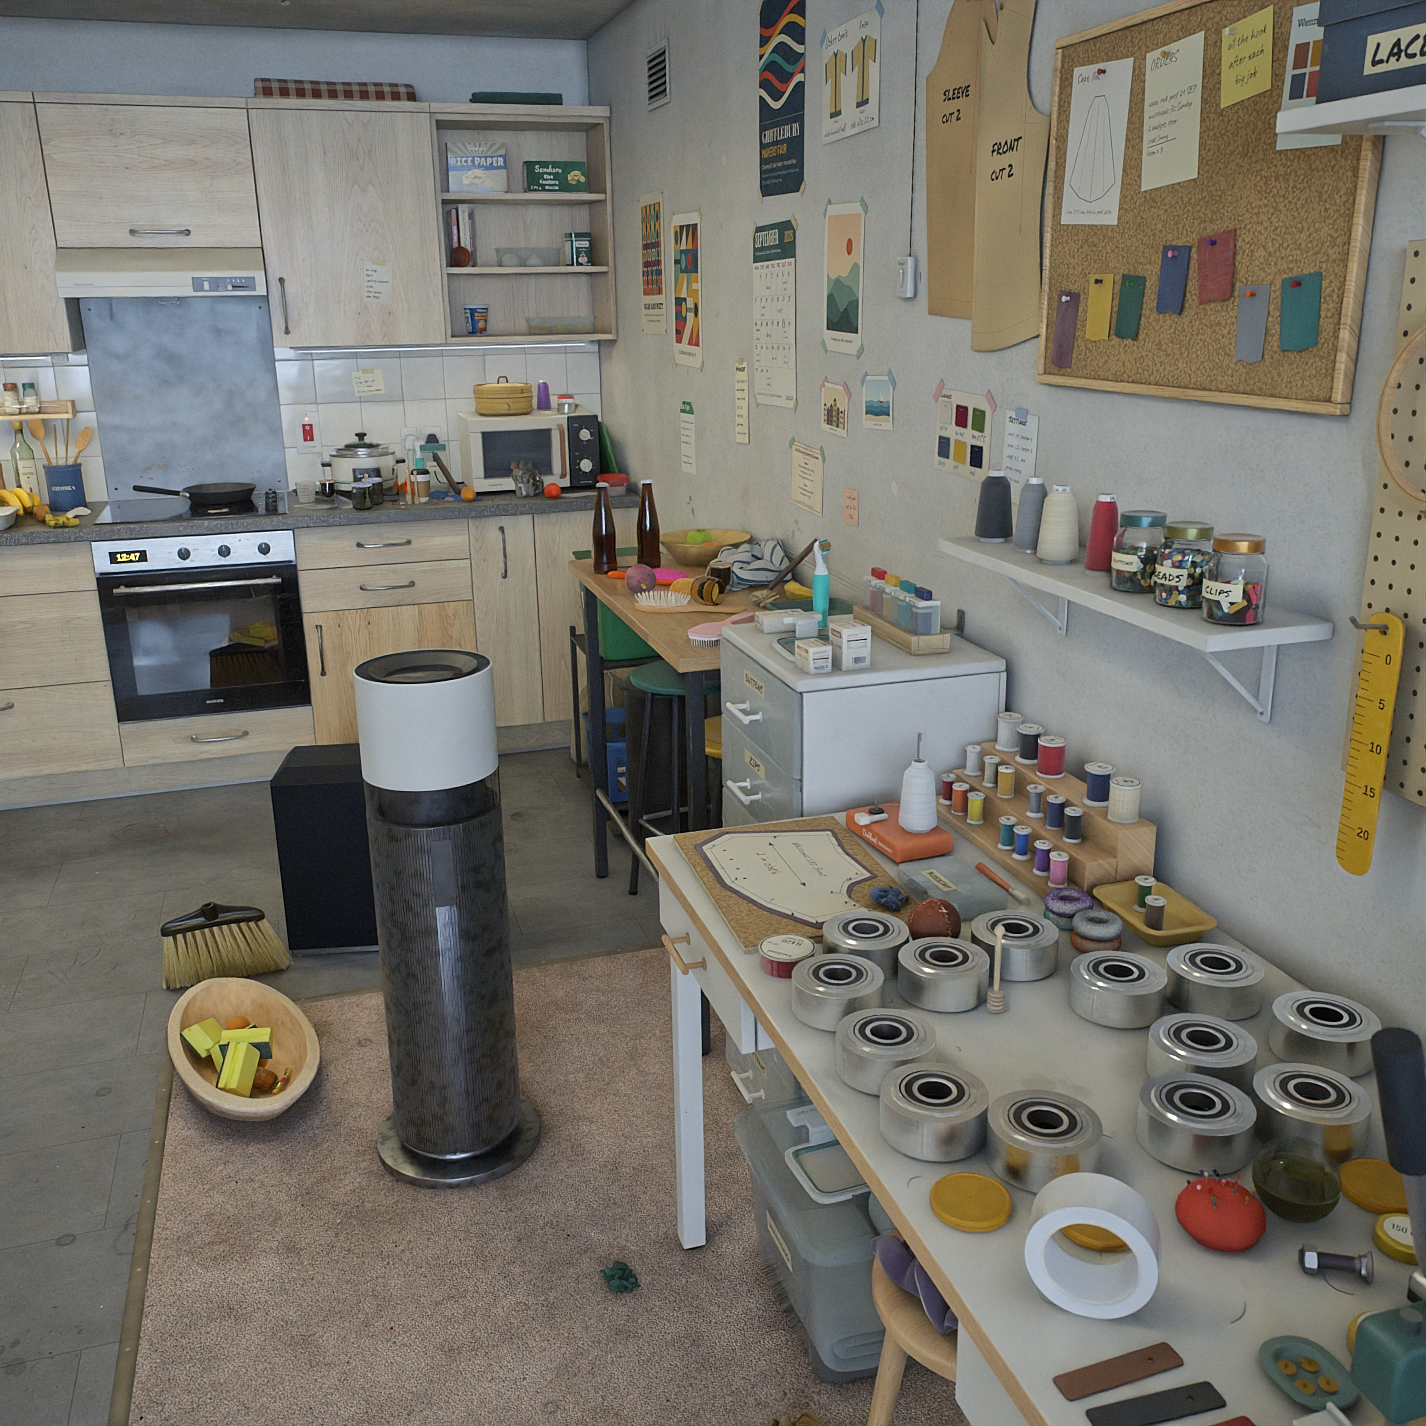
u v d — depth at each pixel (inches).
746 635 98.72
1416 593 57.10
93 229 166.51
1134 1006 62.34
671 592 125.68
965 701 91.23
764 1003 65.56
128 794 178.81
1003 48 85.22
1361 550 61.05
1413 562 57.09
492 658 185.68
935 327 98.01
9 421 180.83
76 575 167.41
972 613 96.94
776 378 130.23
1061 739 83.52
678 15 148.32
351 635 179.21
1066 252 80.08
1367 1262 46.61
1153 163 71.51
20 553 164.91
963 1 89.67
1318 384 61.80
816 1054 61.15
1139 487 76.41
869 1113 56.75
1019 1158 51.47
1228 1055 57.05
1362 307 59.51
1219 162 66.68
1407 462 56.87
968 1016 64.11
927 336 99.35
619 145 177.82
